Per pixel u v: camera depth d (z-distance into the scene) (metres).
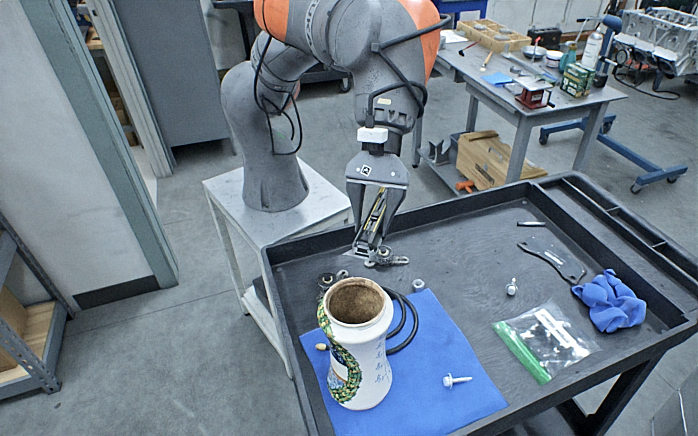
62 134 1.542
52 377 1.673
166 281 2.093
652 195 2.910
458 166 2.715
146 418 1.621
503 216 1.365
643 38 2.616
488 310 1.067
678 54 2.430
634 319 1.027
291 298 1.075
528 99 1.760
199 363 1.807
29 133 1.499
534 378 0.926
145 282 2.053
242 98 1.183
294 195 1.429
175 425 1.604
